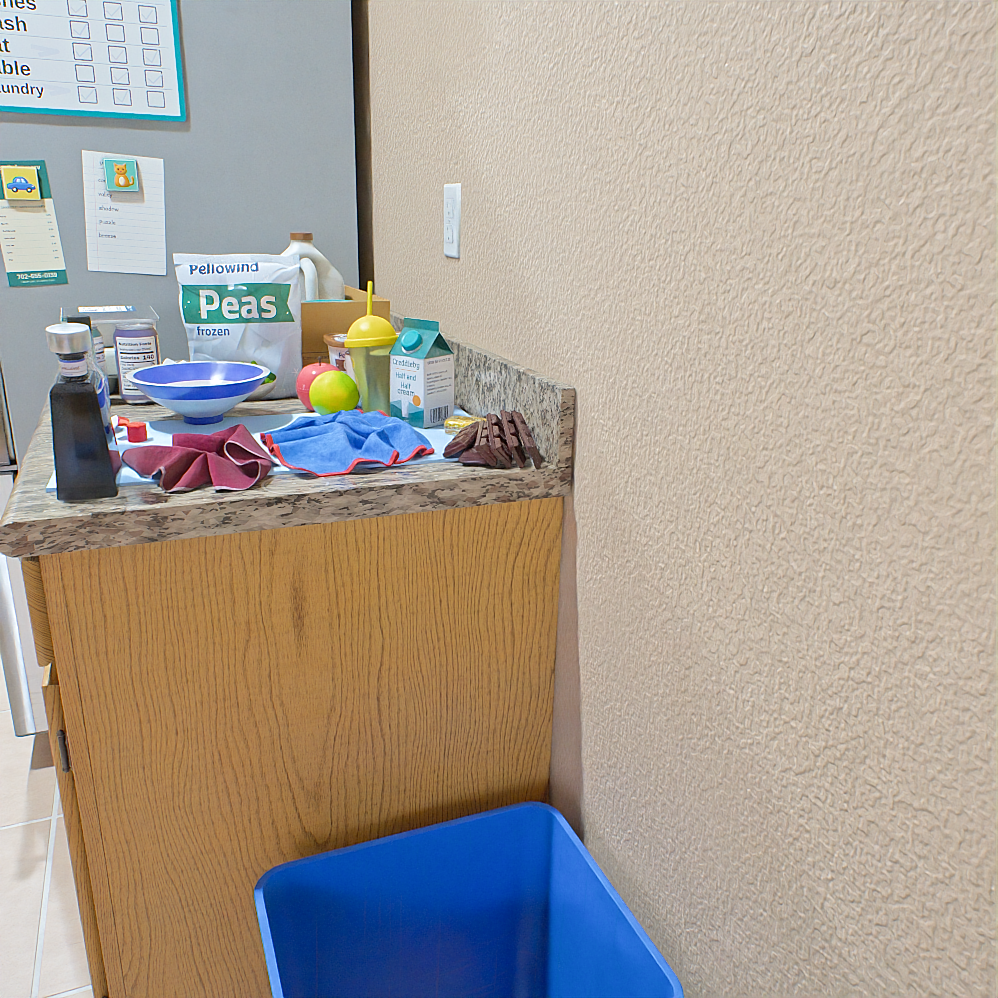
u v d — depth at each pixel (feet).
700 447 2.741
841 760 2.297
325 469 3.411
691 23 2.564
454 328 4.753
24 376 5.484
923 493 1.963
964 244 1.802
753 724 2.634
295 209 5.803
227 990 3.784
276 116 5.586
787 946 2.592
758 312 2.420
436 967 3.839
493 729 3.910
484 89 4.035
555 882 3.780
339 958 3.627
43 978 4.666
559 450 3.537
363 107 6.015
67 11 4.982
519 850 3.859
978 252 1.774
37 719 6.189
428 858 3.679
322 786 3.652
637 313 3.004
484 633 3.732
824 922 2.426
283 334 4.555
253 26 5.382
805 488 2.318
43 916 5.074
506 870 3.859
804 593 2.364
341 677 3.527
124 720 3.227
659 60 2.732
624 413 3.156
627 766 3.414
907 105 1.897
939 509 1.927
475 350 4.303
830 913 2.399
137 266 5.539
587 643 3.630
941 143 1.828
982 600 1.850
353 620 3.469
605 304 3.202
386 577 3.467
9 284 5.298
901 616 2.059
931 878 2.056
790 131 2.233
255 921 3.730
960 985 2.009
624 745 3.419
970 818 1.935
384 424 3.982
